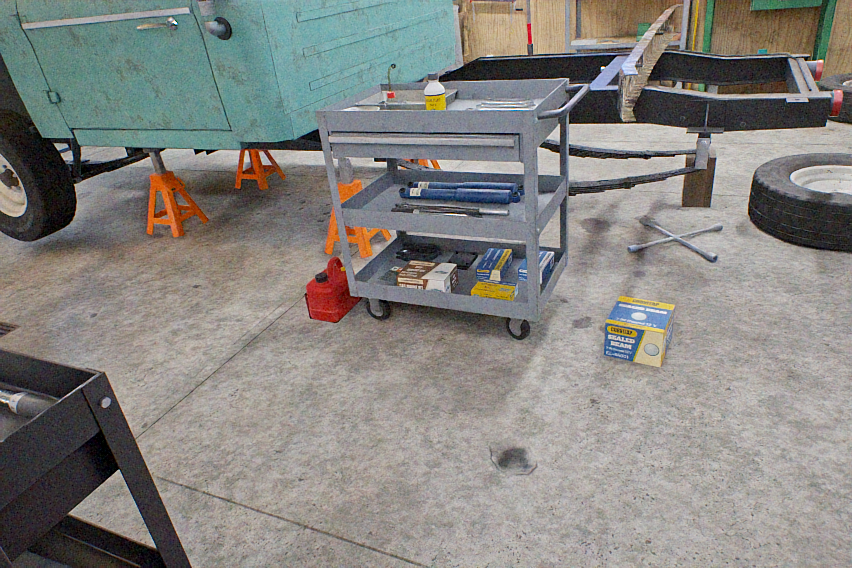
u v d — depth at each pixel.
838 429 1.675
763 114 2.073
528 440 1.760
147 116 2.568
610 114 2.280
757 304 2.267
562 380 1.987
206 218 3.680
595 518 1.497
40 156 3.210
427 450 1.766
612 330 2.022
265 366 2.237
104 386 0.743
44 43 2.591
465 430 1.824
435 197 2.333
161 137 2.617
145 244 3.458
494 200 2.227
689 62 2.845
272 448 1.841
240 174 4.176
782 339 2.061
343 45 2.630
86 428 0.730
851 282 2.336
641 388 1.912
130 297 2.868
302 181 4.218
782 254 2.588
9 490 0.653
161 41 2.327
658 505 1.512
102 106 2.646
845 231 2.489
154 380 2.230
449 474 1.675
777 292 2.327
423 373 2.099
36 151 3.197
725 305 2.283
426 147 1.926
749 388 1.860
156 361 2.344
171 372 2.266
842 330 2.072
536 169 1.827
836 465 1.566
